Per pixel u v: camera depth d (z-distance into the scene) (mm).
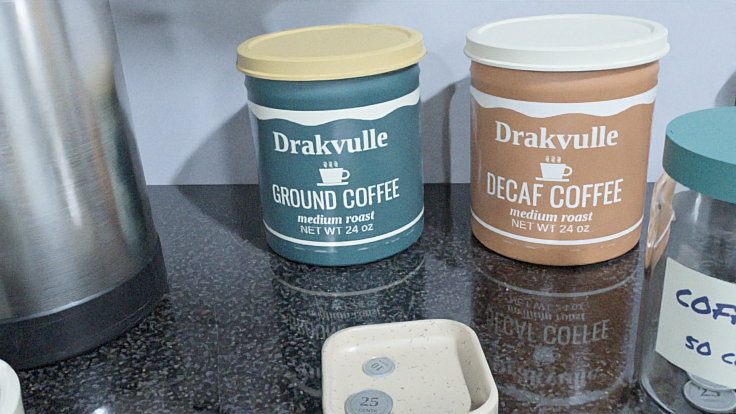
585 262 472
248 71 458
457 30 577
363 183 469
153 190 657
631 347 389
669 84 571
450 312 433
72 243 389
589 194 451
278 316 441
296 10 589
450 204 585
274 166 479
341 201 472
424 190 616
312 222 481
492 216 488
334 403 352
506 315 426
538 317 422
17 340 391
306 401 364
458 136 614
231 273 498
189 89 631
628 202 465
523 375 373
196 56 618
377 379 371
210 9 599
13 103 349
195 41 612
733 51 554
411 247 517
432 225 550
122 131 411
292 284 478
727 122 317
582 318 418
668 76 568
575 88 422
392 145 470
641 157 460
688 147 291
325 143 455
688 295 302
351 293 462
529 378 370
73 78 369
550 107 431
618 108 431
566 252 469
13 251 373
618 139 440
